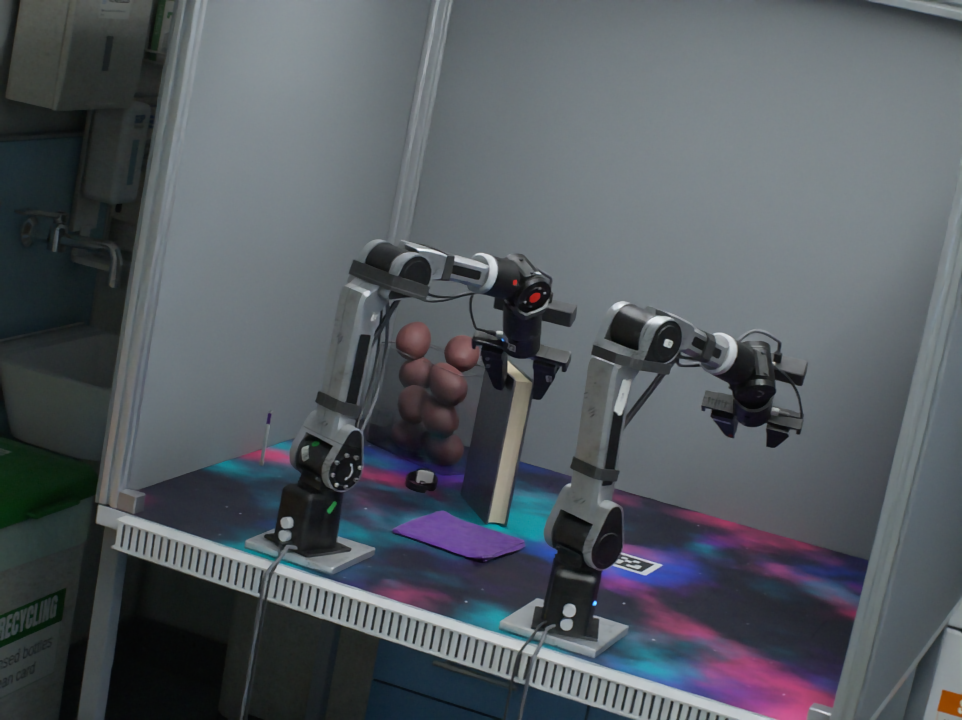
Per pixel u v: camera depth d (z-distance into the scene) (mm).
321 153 3410
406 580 2951
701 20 3503
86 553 4573
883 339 3452
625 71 3564
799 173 3472
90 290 4268
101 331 4244
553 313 3218
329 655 3873
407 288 2910
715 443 3584
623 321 2783
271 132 3232
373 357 3783
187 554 2941
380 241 2963
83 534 3682
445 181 3714
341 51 3382
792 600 3201
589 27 3579
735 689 2756
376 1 3453
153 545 2964
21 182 3919
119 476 3003
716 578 3243
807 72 3446
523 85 3637
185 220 3054
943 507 2866
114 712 4542
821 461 3517
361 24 3424
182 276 3088
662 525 3487
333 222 3518
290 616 4286
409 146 3700
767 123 3482
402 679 4008
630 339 2772
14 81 3779
